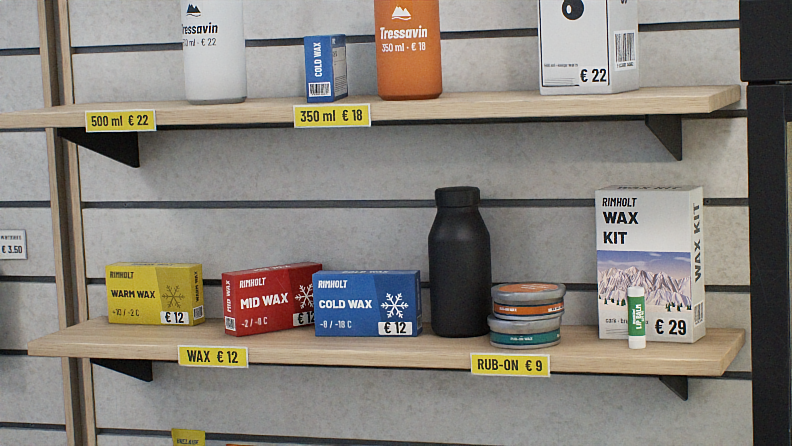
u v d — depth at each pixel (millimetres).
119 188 2206
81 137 2054
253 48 2118
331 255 2118
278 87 2113
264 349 1965
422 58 1880
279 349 1958
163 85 2166
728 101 1837
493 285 2064
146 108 1968
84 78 2203
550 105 1773
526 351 1877
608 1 1811
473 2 2015
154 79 2169
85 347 2044
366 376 2123
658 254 1885
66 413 2273
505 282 2047
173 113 1920
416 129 2060
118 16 2175
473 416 2082
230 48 1985
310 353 1946
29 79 2230
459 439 2092
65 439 2283
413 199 2073
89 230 2229
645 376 2005
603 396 2024
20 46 2229
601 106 1755
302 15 2090
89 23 2190
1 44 2238
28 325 2279
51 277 2271
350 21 2070
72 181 2225
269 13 2105
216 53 1979
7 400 2306
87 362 2253
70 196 2254
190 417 2215
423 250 2077
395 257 2090
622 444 2024
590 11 1822
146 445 2242
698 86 1913
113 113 1944
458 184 2051
